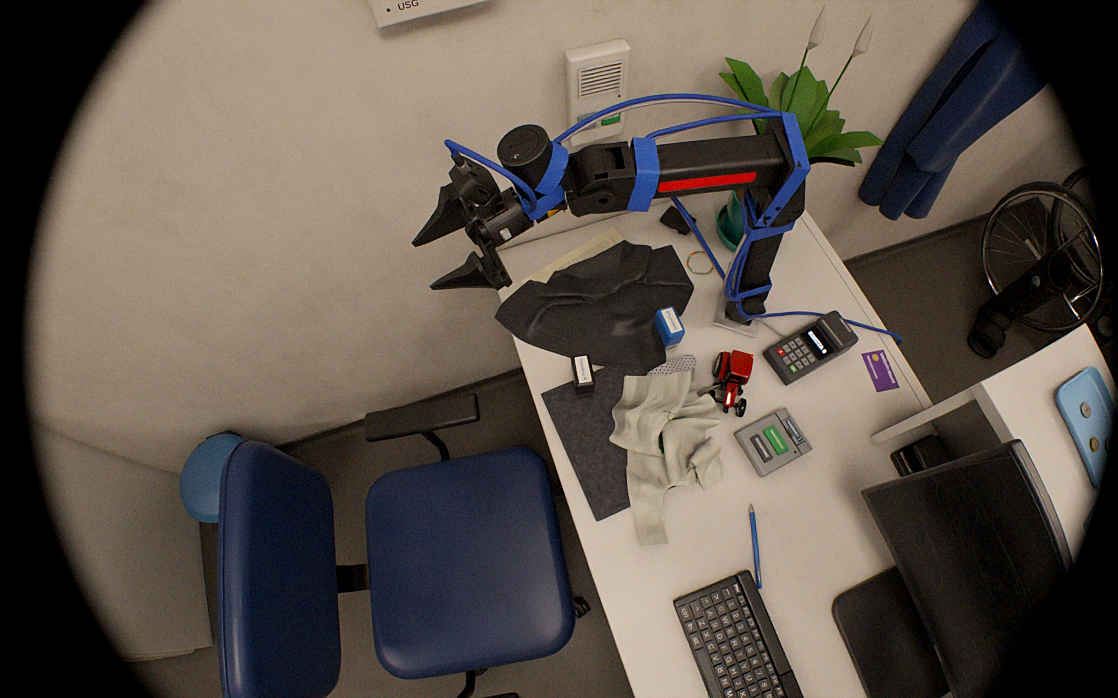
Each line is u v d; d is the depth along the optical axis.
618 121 0.810
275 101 0.604
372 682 1.324
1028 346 1.733
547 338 0.967
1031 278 1.487
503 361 1.592
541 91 0.746
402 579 1.021
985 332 1.682
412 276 1.044
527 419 1.660
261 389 1.228
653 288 1.011
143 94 0.514
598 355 0.949
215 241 0.766
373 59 0.607
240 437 1.284
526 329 0.974
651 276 1.020
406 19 0.550
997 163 1.521
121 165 0.579
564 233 1.077
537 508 1.082
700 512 0.823
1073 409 0.562
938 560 0.578
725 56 0.795
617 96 0.767
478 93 0.711
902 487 0.619
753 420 0.889
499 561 1.035
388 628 0.980
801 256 1.040
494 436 1.637
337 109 0.651
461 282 0.608
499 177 0.878
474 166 0.531
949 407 0.662
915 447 0.788
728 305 0.952
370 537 1.063
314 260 0.897
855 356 0.938
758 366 0.934
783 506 0.823
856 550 0.786
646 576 0.782
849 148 0.741
